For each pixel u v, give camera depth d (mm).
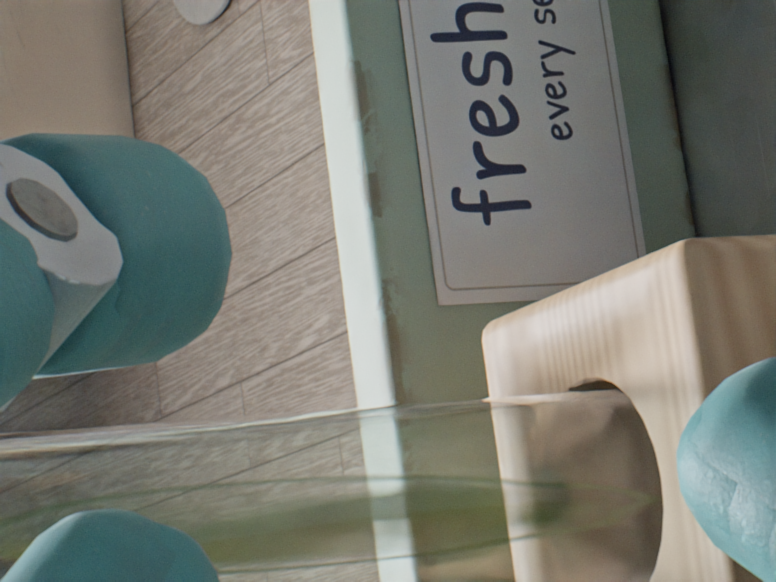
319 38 392
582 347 322
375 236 375
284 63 2543
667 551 303
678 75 415
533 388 334
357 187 379
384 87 382
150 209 185
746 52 397
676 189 408
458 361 375
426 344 373
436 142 384
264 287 2592
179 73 2827
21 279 164
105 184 182
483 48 395
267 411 2585
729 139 401
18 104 2893
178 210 189
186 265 189
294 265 2518
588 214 396
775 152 390
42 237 172
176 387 2838
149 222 185
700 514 209
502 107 393
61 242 173
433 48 389
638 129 407
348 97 382
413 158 381
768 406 206
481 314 380
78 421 3177
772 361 212
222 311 2703
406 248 376
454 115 388
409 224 377
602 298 317
